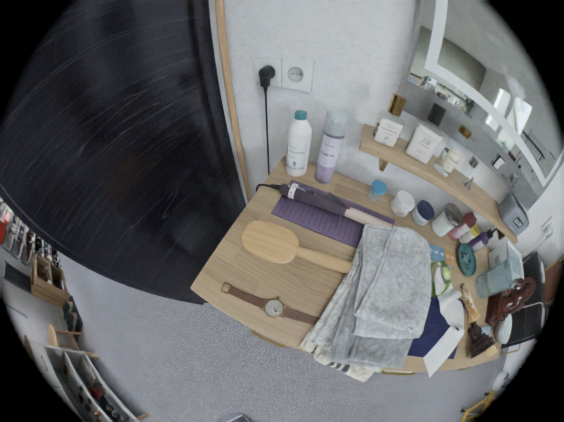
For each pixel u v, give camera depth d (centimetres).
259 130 50.2
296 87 33.6
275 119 44.6
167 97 28.1
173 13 14.4
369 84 26.2
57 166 10.2
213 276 29.9
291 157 40.7
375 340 18.3
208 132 46.1
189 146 41.7
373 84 25.7
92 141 16.3
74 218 15.9
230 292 28.0
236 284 29.2
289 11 19.2
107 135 19.0
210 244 70.7
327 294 28.0
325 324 23.0
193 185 49.3
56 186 10.8
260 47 28.7
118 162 23.7
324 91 32.4
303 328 24.4
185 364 61.0
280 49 27.8
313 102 35.9
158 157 33.5
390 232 29.5
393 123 23.6
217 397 49.5
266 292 28.5
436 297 24.1
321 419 39.4
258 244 31.2
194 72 30.6
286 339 23.2
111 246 26.2
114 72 13.6
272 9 19.5
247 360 68.0
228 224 80.3
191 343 70.8
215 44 30.4
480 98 10.4
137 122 24.4
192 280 64.8
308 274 30.5
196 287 28.3
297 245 31.3
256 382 59.1
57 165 10.2
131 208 30.4
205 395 49.0
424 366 14.7
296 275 30.4
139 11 8.1
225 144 56.1
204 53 29.3
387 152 26.7
